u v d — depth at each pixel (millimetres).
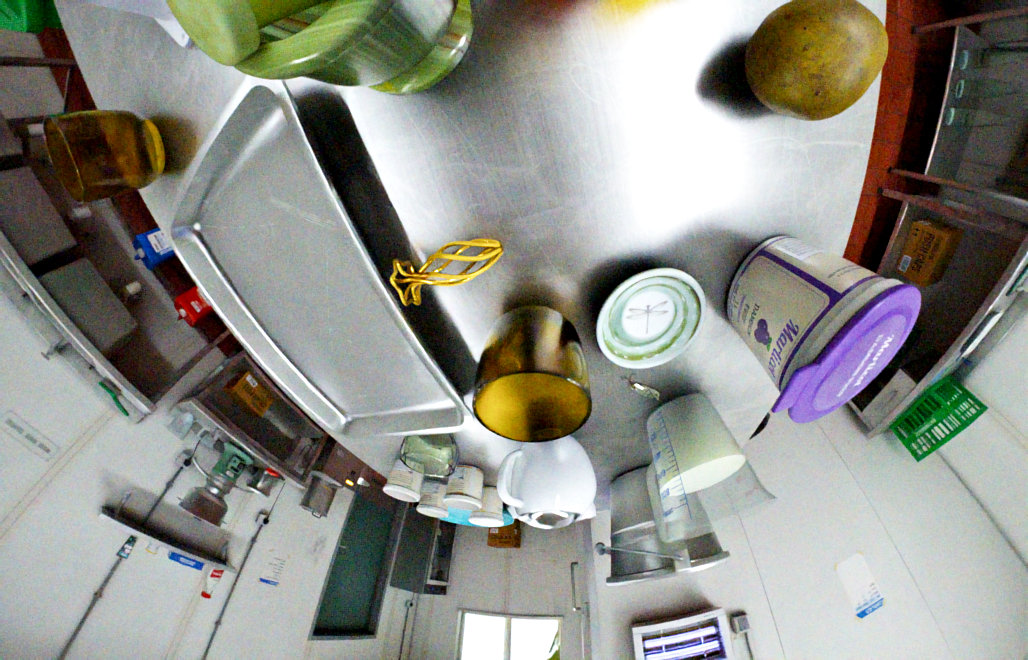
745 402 301
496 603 2445
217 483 839
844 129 89
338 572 1785
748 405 307
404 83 96
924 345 682
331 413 299
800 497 908
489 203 156
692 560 247
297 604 1131
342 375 262
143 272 647
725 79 94
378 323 214
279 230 150
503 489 236
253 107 78
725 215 153
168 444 718
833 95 51
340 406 304
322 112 104
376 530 2583
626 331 211
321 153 117
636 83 105
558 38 91
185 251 124
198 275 140
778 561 731
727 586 757
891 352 88
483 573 2816
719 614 616
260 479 1229
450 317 213
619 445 352
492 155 137
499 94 113
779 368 133
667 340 213
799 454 1087
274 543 1236
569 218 163
